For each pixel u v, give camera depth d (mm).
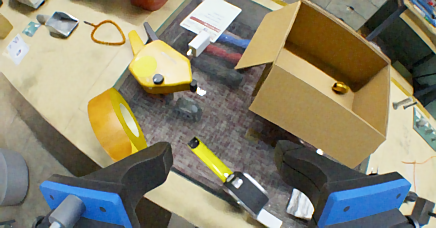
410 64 1277
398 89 456
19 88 364
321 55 423
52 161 1151
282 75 274
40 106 357
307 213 308
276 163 124
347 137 285
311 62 432
